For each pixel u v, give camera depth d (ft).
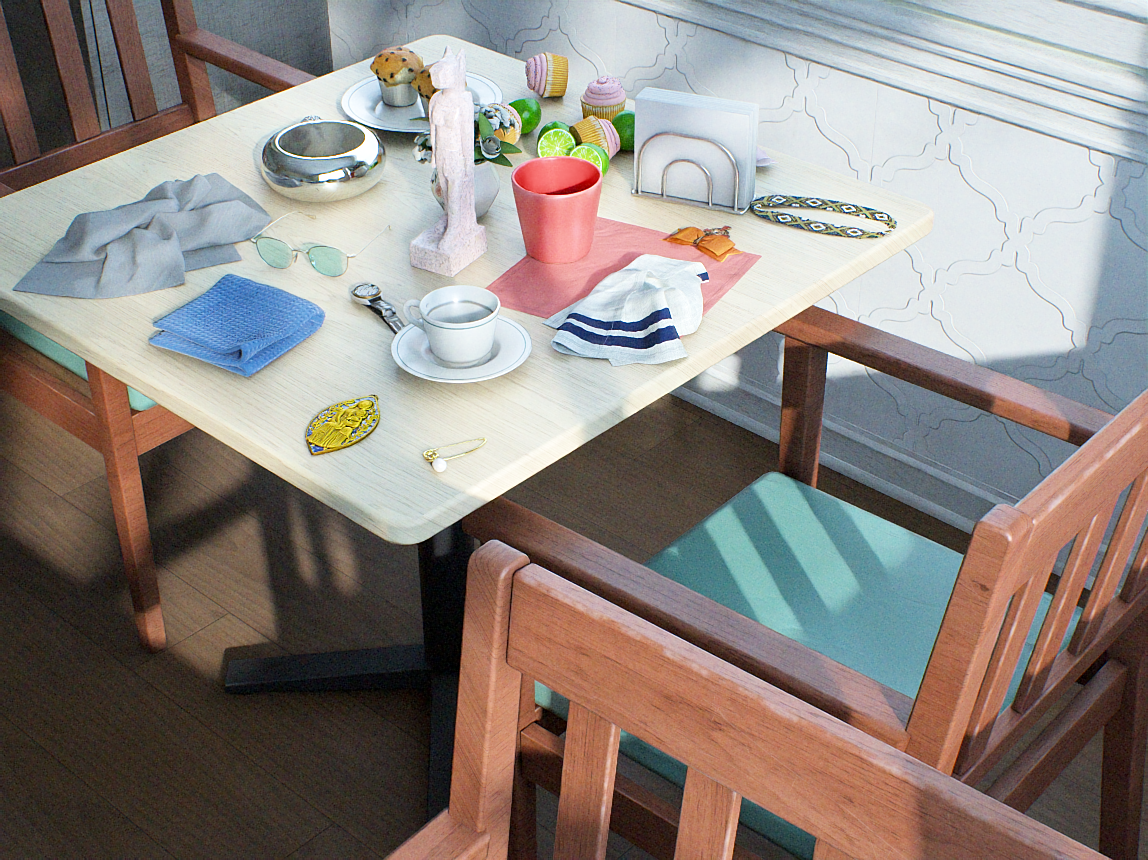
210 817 7.883
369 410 6.088
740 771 4.132
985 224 8.707
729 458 10.153
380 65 8.062
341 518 9.713
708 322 6.576
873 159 9.013
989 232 8.710
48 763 8.172
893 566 6.850
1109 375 8.573
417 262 6.928
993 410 6.554
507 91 8.367
